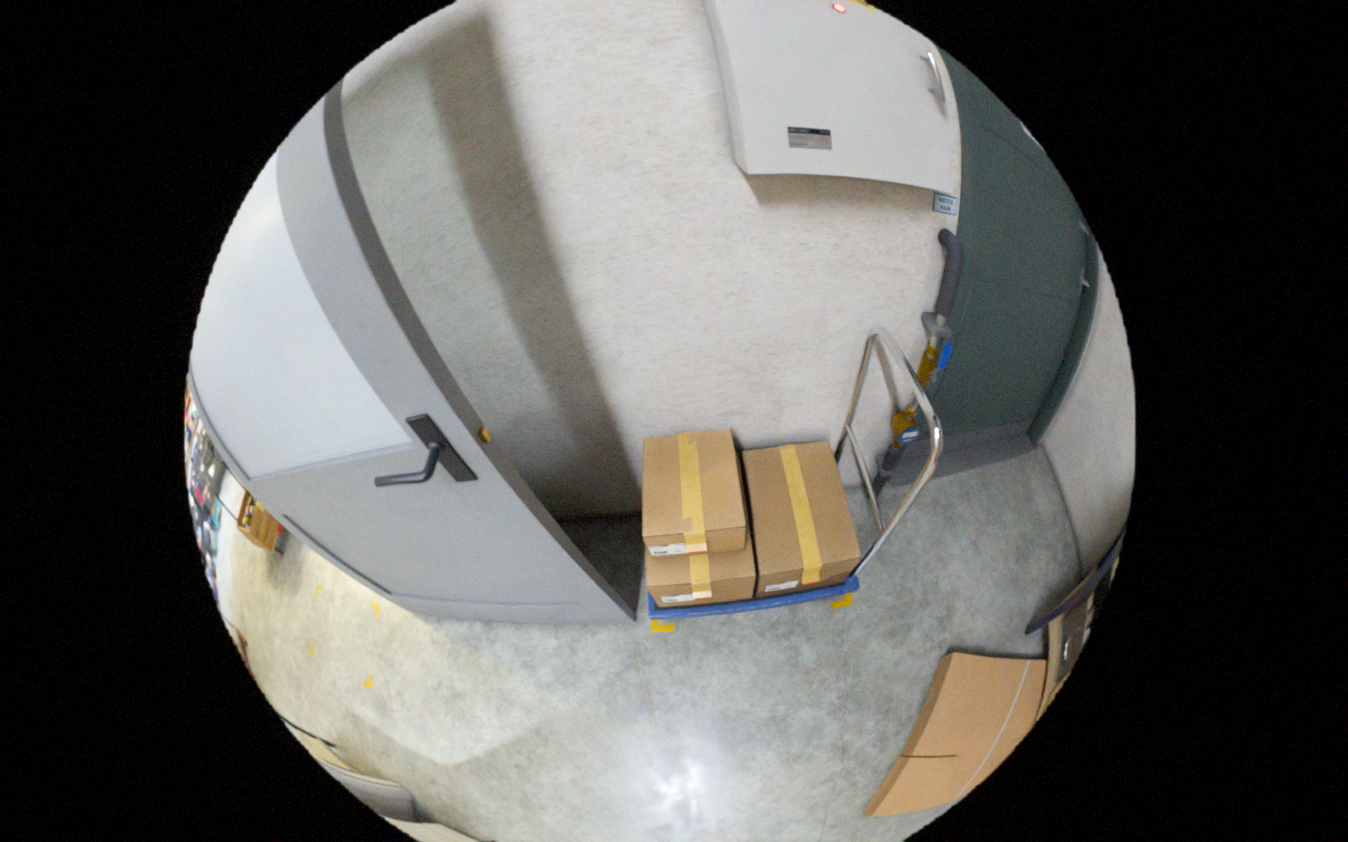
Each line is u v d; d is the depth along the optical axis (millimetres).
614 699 1090
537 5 274
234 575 1488
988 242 689
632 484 1383
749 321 881
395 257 682
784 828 641
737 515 915
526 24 316
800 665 1067
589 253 743
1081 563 791
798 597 1076
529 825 716
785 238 715
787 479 1107
